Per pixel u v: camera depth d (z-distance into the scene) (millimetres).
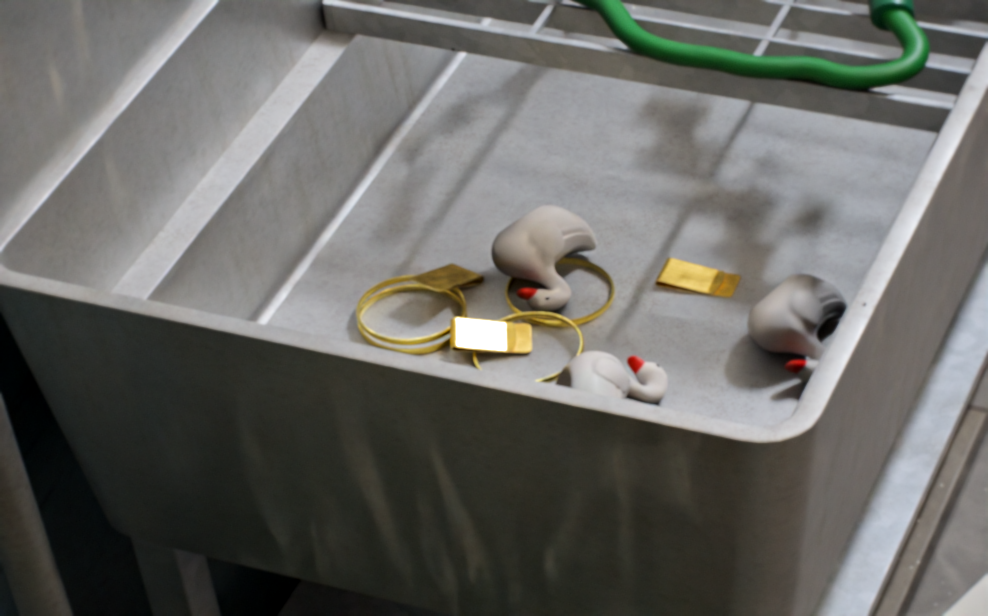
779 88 1695
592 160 1898
